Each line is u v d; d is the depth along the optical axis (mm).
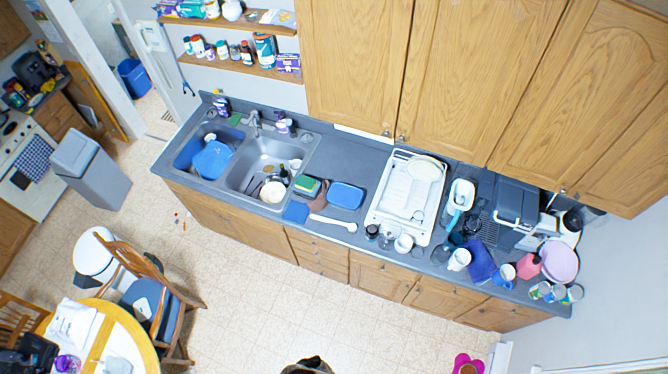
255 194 1916
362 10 852
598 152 886
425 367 2017
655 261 874
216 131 2065
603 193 1011
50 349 1312
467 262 1407
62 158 2084
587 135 860
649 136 747
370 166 1779
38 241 2563
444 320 2182
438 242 1536
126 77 3208
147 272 1819
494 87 890
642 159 816
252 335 2167
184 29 1594
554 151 975
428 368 2012
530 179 1131
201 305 2140
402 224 1585
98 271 1727
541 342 1498
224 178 1766
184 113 2378
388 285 1882
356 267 1810
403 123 1176
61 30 1963
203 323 2209
